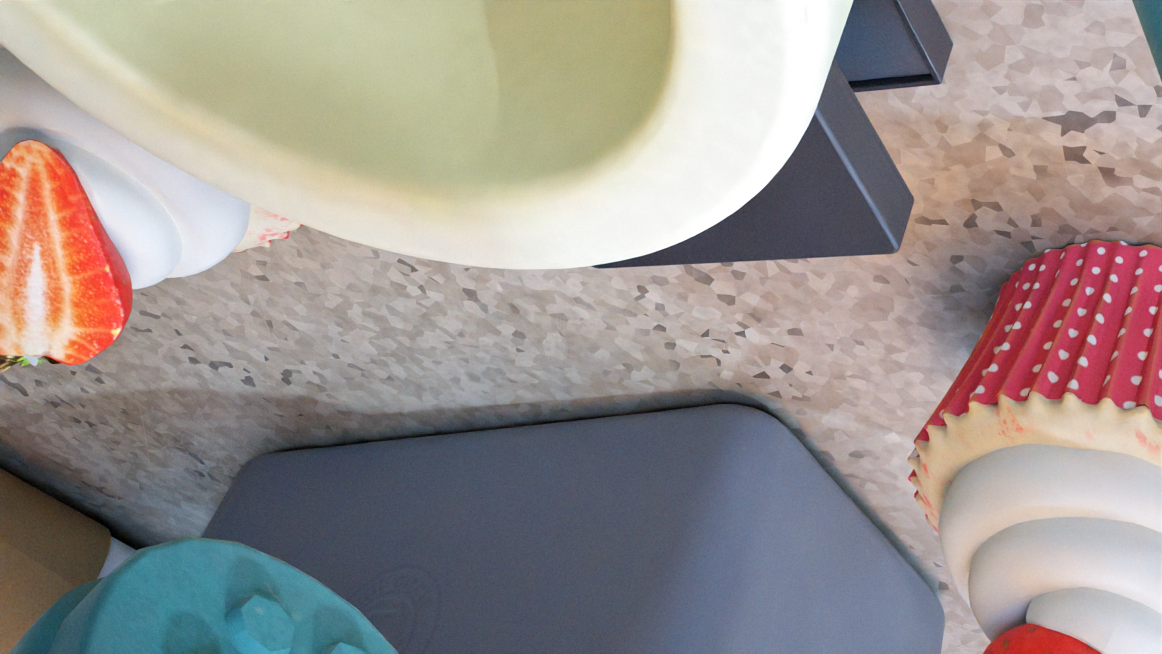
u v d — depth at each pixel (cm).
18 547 55.2
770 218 31.1
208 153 17.1
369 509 47.3
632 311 42.1
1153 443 33.0
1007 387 33.9
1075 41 32.2
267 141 17.0
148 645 8.0
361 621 8.9
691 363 43.0
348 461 49.1
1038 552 33.5
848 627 43.9
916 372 40.9
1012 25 32.3
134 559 8.2
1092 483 33.3
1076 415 33.2
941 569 47.0
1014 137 34.4
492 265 17.1
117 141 32.2
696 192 15.5
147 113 16.9
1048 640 33.5
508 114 17.0
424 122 17.2
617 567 41.6
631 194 15.8
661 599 40.2
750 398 43.5
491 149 16.8
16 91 32.0
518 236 16.7
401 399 48.0
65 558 55.9
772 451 42.5
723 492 41.6
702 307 41.2
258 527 49.4
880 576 45.2
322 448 50.3
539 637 41.6
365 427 49.7
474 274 42.7
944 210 36.5
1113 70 32.5
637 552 41.6
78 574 55.9
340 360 47.4
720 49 14.2
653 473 42.9
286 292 45.6
